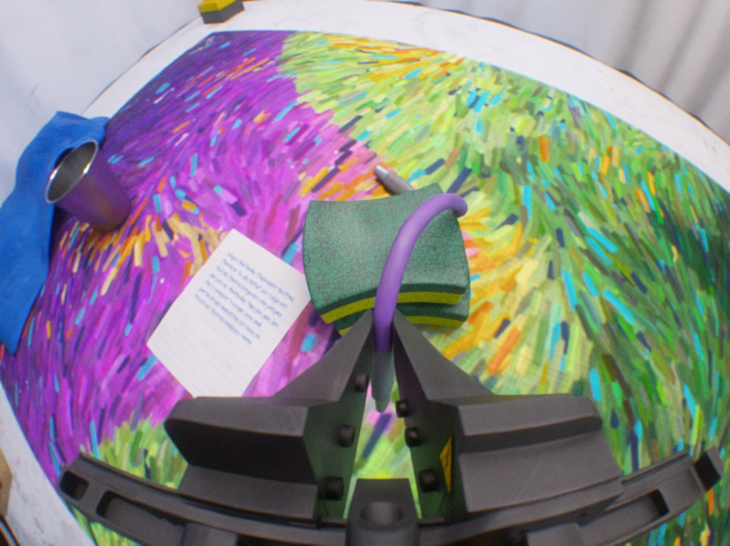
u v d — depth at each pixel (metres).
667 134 0.277
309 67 0.351
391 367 0.125
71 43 0.324
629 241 0.219
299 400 0.063
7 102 0.260
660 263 0.207
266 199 0.263
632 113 0.293
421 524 0.050
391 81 0.323
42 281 0.252
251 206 0.261
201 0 0.526
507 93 0.305
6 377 0.206
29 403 0.194
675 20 0.205
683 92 0.282
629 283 0.204
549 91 0.307
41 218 0.255
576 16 0.320
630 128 0.279
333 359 0.088
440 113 0.293
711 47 0.187
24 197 0.331
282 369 0.203
